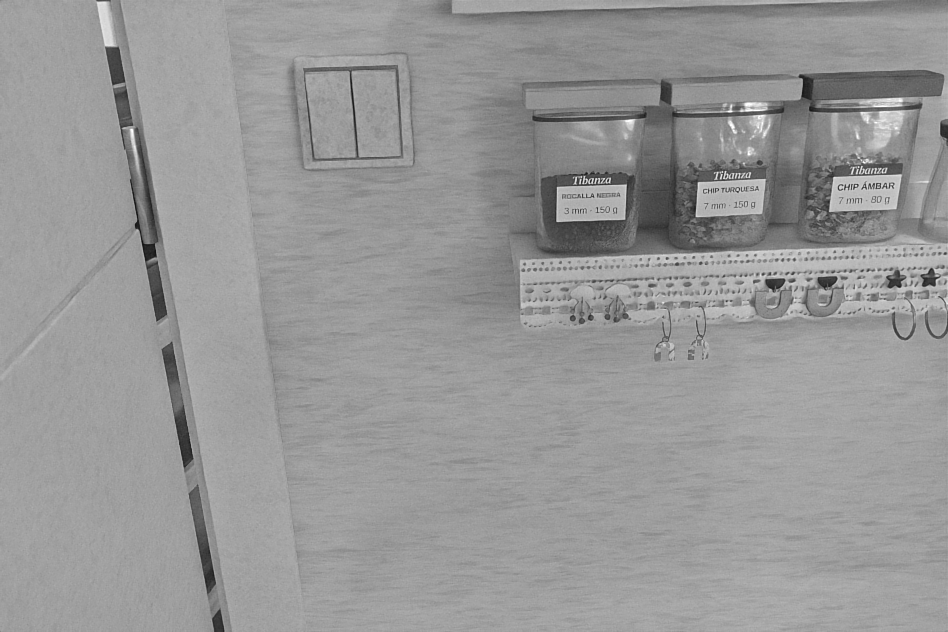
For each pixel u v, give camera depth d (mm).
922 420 790
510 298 724
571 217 631
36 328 488
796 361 760
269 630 837
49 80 524
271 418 746
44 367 495
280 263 703
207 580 1096
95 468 563
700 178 623
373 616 852
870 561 852
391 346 737
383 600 844
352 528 809
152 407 687
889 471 811
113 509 590
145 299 684
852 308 631
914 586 867
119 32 627
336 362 741
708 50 652
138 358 660
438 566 831
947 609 881
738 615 872
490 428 773
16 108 478
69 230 541
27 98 492
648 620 869
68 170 545
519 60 649
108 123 622
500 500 804
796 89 609
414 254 705
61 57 544
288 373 743
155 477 685
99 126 604
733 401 773
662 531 827
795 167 691
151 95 635
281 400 753
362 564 826
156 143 649
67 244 537
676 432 784
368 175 678
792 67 660
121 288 631
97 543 559
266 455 760
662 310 625
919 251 616
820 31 650
